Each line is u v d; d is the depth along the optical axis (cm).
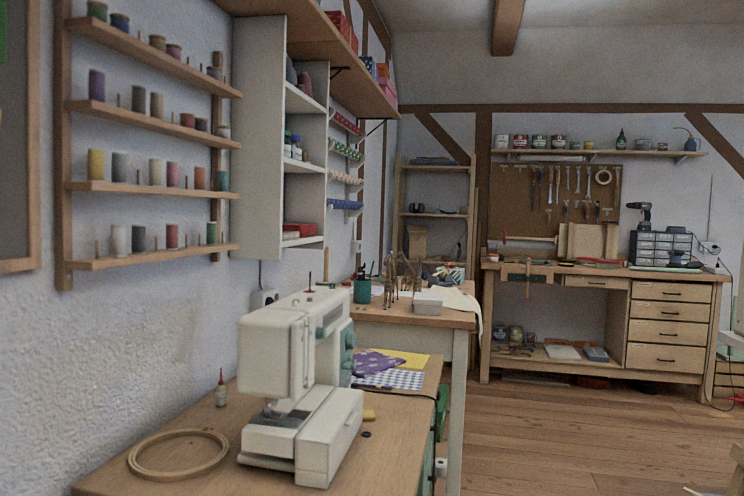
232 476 81.4
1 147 62.7
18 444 68.2
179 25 101.4
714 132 339.4
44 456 72.7
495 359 335.5
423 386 127.5
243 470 83.5
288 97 136.1
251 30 122.1
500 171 371.4
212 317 121.2
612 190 355.0
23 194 66.4
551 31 314.7
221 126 111.5
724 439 257.2
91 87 73.0
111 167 79.2
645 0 266.1
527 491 205.6
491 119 372.2
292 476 82.2
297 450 79.1
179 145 104.0
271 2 113.1
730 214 341.0
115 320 87.3
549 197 360.7
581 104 357.5
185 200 107.3
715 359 320.7
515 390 326.2
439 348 164.1
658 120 347.0
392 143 369.5
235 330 133.6
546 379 344.3
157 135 96.5
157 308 99.2
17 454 68.0
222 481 79.8
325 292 106.3
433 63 349.9
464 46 334.4
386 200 355.8
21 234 66.4
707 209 344.1
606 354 328.8
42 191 70.7
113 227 79.7
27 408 69.6
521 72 344.2
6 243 64.2
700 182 343.9
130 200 89.7
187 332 110.5
